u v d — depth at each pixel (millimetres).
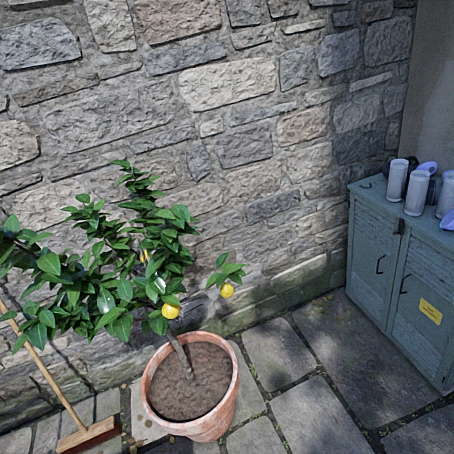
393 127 1768
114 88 1200
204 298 1915
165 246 931
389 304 1788
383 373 1779
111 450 1703
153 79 1232
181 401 1491
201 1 1148
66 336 1707
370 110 1655
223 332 2142
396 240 1541
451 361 1466
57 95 1144
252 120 1455
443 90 1487
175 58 1214
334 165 1767
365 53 1488
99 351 1837
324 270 2196
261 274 2002
